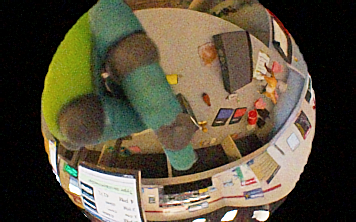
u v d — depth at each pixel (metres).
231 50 0.200
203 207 3.672
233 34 0.164
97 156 0.544
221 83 0.339
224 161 0.630
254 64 0.280
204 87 0.343
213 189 4.745
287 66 0.254
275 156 1.578
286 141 1.264
